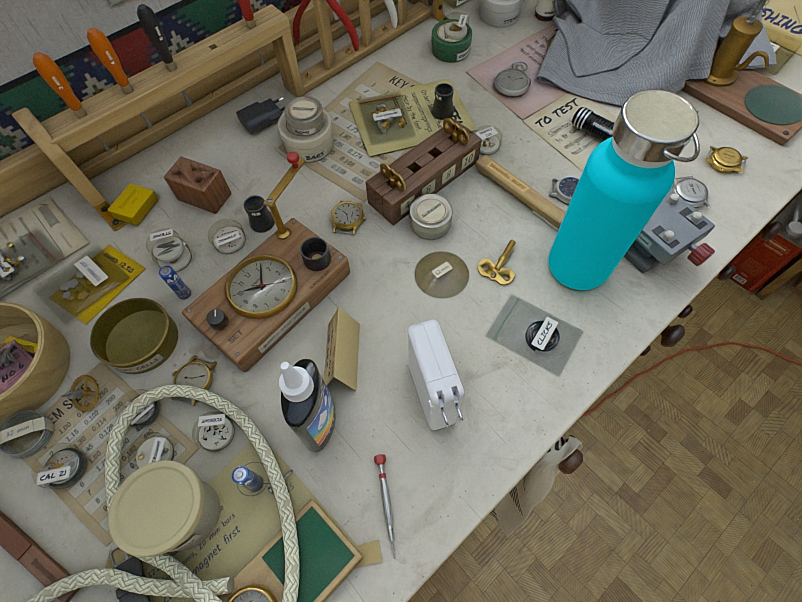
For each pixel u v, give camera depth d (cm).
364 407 51.0
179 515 40.6
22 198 62.7
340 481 47.8
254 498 47.2
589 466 136.4
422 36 77.2
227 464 48.7
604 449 138.3
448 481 47.6
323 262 53.8
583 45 72.7
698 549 127.2
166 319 52.8
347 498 47.1
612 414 142.7
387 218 61.3
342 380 49.5
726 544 127.6
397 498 47.0
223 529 46.0
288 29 63.0
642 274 57.6
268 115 67.6
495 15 76.4
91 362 53.8
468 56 75.0
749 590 123.2
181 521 40.4
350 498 47.1
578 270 52.8
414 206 59.4
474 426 50.0
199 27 66.6
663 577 124.5
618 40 72.8
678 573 124.8
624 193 42.2
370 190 59.8
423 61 74.7
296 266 55.1
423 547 45.1
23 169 60.6
